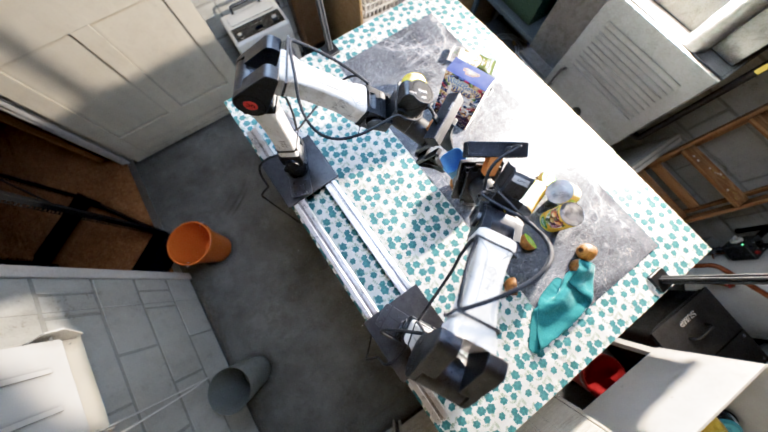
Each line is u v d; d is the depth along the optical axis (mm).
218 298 1646
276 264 1697
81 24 1139
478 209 445
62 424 710
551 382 739
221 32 1632
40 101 1278
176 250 1500
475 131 936
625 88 1030
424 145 605
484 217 415
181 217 1778
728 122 1195
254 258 1707
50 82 1251
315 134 938
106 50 1262
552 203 868
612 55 1008
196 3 1440
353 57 1019
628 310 786
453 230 849
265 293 1653
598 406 1000
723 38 776
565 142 925
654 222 852
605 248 830
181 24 1357
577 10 1106
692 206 1478
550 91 978
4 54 1080
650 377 972
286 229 1754
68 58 1217
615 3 915
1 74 1123
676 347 1185
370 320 740
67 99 1345
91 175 1860
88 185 1841
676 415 796
